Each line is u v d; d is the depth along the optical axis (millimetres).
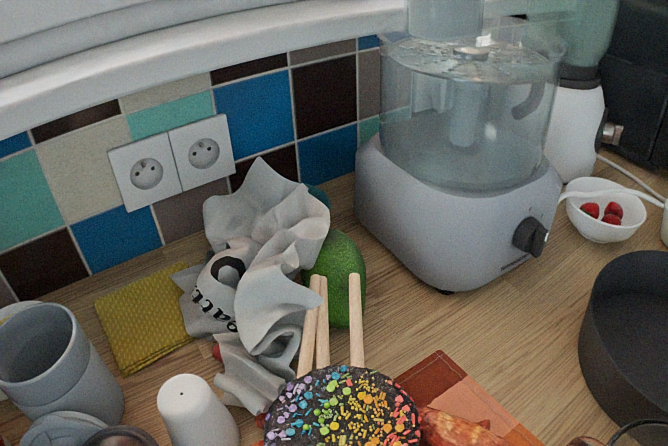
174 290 470
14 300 452
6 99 318
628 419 292
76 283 491
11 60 381
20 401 260
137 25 443
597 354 323
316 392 283
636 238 502
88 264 492
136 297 462
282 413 275
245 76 490
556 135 556
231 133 518
